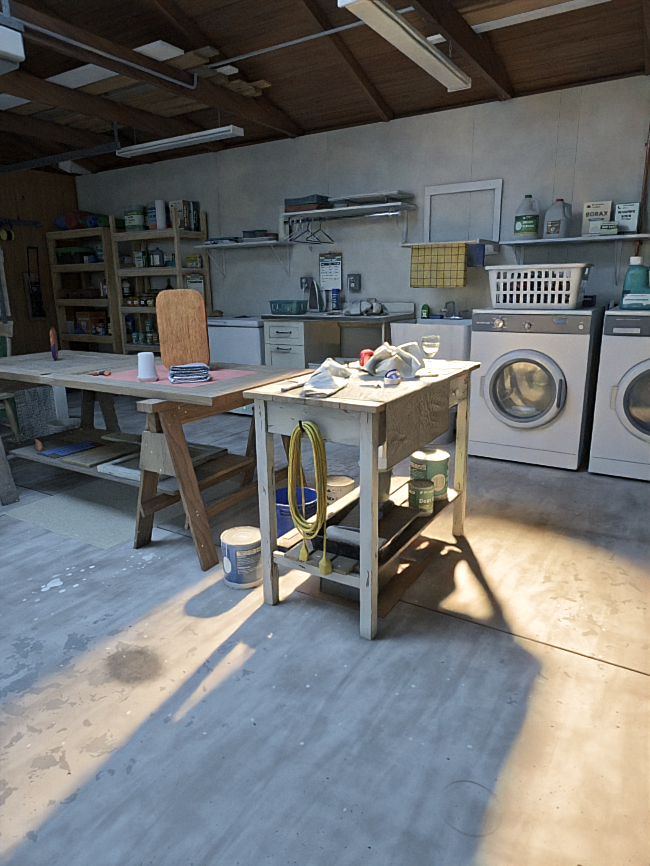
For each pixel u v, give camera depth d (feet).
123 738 4.831
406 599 6.870
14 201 19.056
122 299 18.943
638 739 4.732
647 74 11.242
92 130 16.413
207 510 7.848
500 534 8.581
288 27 11.883
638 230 11.794
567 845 3.857
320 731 4.872
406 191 14.359
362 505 5.770
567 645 5.959
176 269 17.210
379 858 3.791
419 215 14.316
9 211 18.955
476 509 9.530
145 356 8.253
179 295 8.963
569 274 11.657
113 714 5.104
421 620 6.440
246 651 5.948
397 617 6.505
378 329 15.612
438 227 14.128
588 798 4.203
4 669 5.730
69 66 14.463
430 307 14.687
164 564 7.829
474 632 6.205
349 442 5.734
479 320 11.529
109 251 18.671
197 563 7.842
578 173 12.270
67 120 15.377
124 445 10.446
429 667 5.655
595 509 9.449
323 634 6.214
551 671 5.569
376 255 15.168
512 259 13.368
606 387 10.569
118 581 7.399
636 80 11.383
